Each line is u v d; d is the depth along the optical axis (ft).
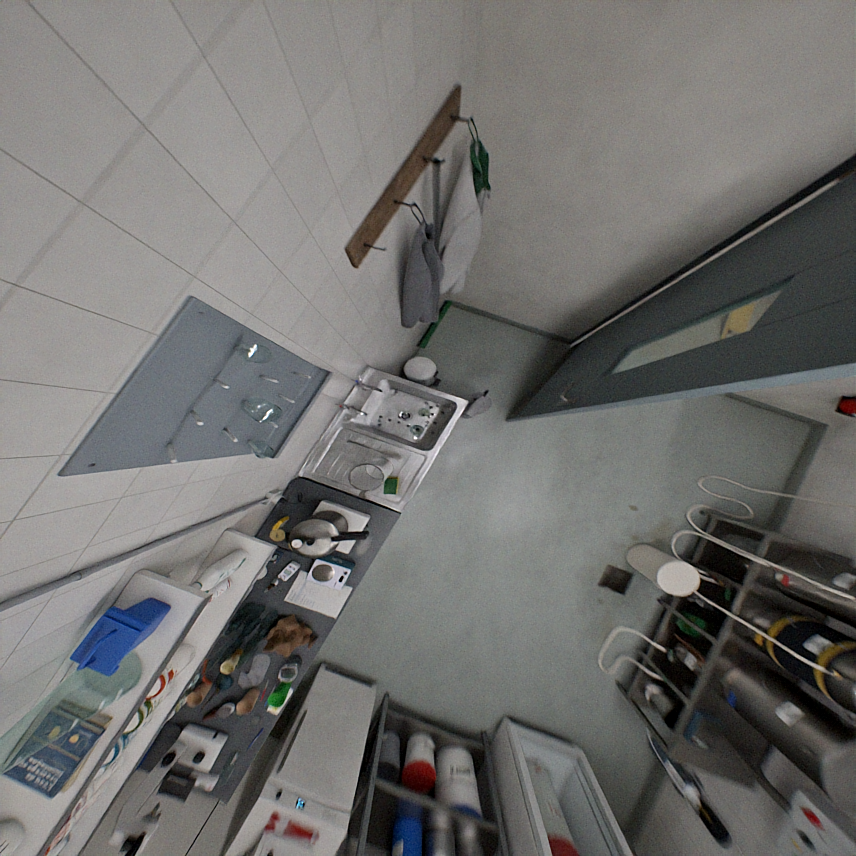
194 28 1.060
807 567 5.539
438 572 7.450
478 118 3.343
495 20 2.543
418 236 3.016
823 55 2.153
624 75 2.605
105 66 0.933
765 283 2.490
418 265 3.458
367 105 1.949
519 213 4.426
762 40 2.179
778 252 2.699
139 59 0.986
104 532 1.922
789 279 2.305
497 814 5.500
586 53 2.552
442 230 4.242
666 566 6.441
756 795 5.469
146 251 1.295
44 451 1.363
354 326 3.622
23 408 1.211
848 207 2.331
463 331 8.138
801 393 6.606
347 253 2.618
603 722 7.090
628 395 3.016
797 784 5.146
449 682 7.175
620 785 6.945
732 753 5.544
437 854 4.896
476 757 6.591
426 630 7.302
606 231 4.220
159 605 2.326
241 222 1.611
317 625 4.560
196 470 2.415
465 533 7.555
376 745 5.950
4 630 1.668
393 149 2.439
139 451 1.783
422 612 7.347
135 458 1.785
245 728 4.402
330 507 4.556
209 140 1.281
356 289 3.163
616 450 7.796
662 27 2.276
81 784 2.236
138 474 1.913
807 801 4.486
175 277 1.461
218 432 2.348
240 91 1.285
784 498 7.574
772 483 7.715
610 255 4.620
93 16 0.866
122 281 1.277
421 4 1.896
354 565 4.593
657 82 2.578
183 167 1.251
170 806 4.887
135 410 1.616
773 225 3.224
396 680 7.177
